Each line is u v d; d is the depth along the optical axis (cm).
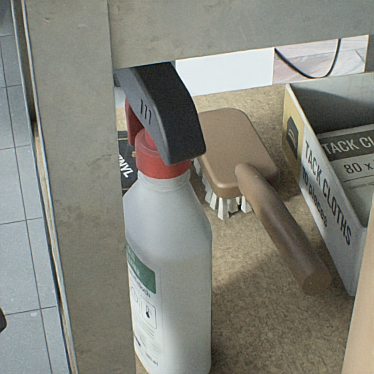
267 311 70.9
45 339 192.1
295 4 39.6
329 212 73.9
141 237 57.0
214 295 72.2
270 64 238.9
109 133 41.5
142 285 59.7
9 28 290.1
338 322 69.9
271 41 40.6
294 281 73.3
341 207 70.6
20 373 184.9
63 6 36.6
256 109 91.3
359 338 31.7
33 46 37.5
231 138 80.3
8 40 284.4
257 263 74.9
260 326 69.7
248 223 78.6
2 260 210.0
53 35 37.4
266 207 70.9
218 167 77.3
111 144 41.9
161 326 60.7
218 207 79.7
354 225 68.0
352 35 41.5
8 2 303.5
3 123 250.6
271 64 239.0
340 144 81.1
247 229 78.0
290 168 84.2
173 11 38.4
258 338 68.8
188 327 60.7
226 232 77.7
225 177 76.3
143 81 51.6
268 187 72.8
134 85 52.5
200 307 60.1
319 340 68.6
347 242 70.3
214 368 66.7
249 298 71.9
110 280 47.7
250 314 70.7
